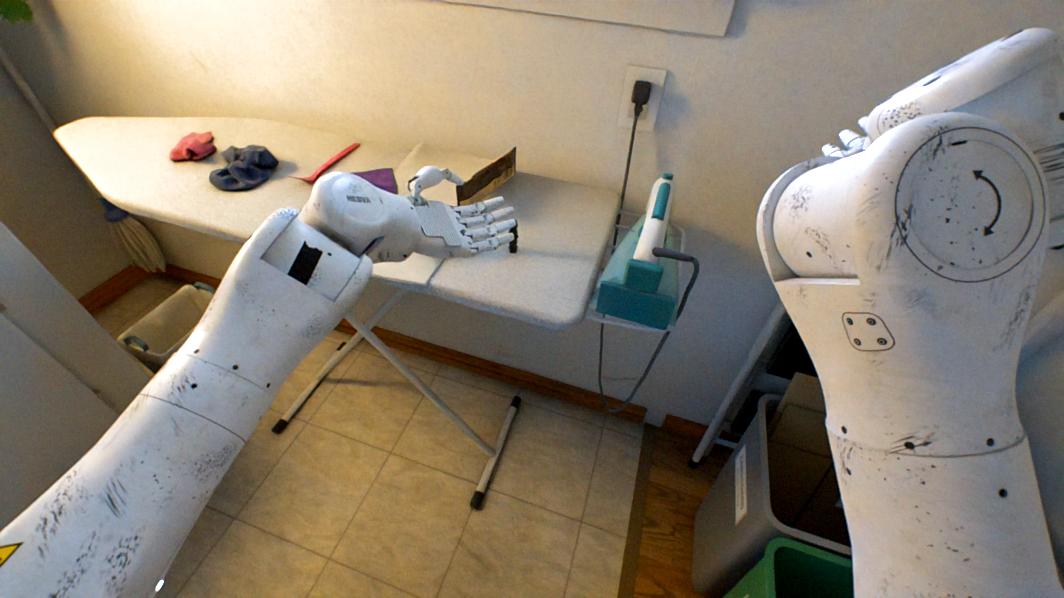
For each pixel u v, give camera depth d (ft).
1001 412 0.655
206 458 1.024
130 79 3.970
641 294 1.978
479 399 5.048
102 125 3.283
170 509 0.954
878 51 2.198
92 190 5.384
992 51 0.675
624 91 2.684
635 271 1.905
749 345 3.709
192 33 3.431
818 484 3.222
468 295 2.187
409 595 3.708
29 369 2.943
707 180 2.901
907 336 0.645
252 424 1.134
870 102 2.345
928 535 0.683
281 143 3.187
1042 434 2.771
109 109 4.329
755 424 3.093
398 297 3.537
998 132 0.615
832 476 3.137
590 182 3.182
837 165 0.759
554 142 3.068
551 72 2.765
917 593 0.703
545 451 4.640
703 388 4.244
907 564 0.708
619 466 4.554
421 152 3.110
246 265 1.170
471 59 2.872
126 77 3.969
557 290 2.221
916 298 0.622
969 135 0.612
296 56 3.271
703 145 2.763
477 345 4.974
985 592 0.654
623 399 4.767
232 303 1.142
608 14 2.425
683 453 4.678
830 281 0.747
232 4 3.159
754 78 2.441
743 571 3.106
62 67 4.149
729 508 3.247
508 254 2.405
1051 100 0.660
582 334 4.288
